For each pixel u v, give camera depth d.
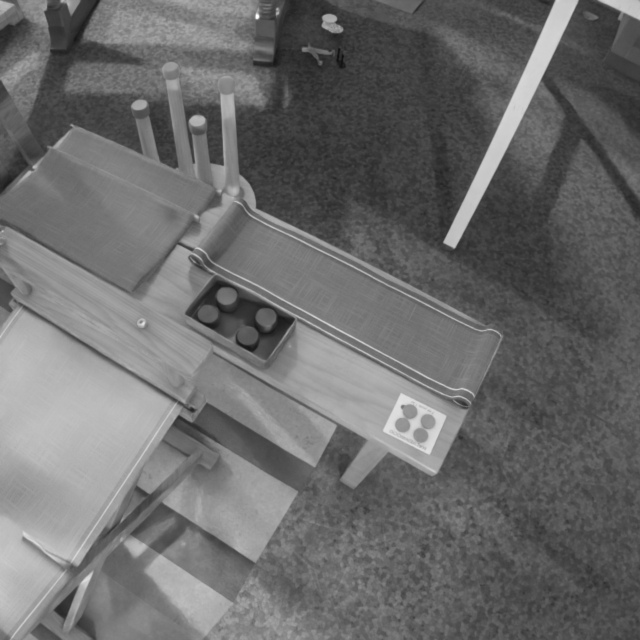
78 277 0.799
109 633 1.199
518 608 1.192
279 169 1.693
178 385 0.911
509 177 1.674
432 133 1.748
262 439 1.368
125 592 1.234
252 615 1.210
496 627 1.178
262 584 1.236
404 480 1.319
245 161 1.709
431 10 2.026
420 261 1.554
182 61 1.910
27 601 0.830
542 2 2.073
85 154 1.151
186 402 0.921
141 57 1.928
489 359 0.922
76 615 1.154
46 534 0.882
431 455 0.888
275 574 1.244
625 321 1.469
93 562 0.987
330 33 1.958
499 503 1.289
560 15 0.853
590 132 1.759
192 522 1.294
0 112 1.173
